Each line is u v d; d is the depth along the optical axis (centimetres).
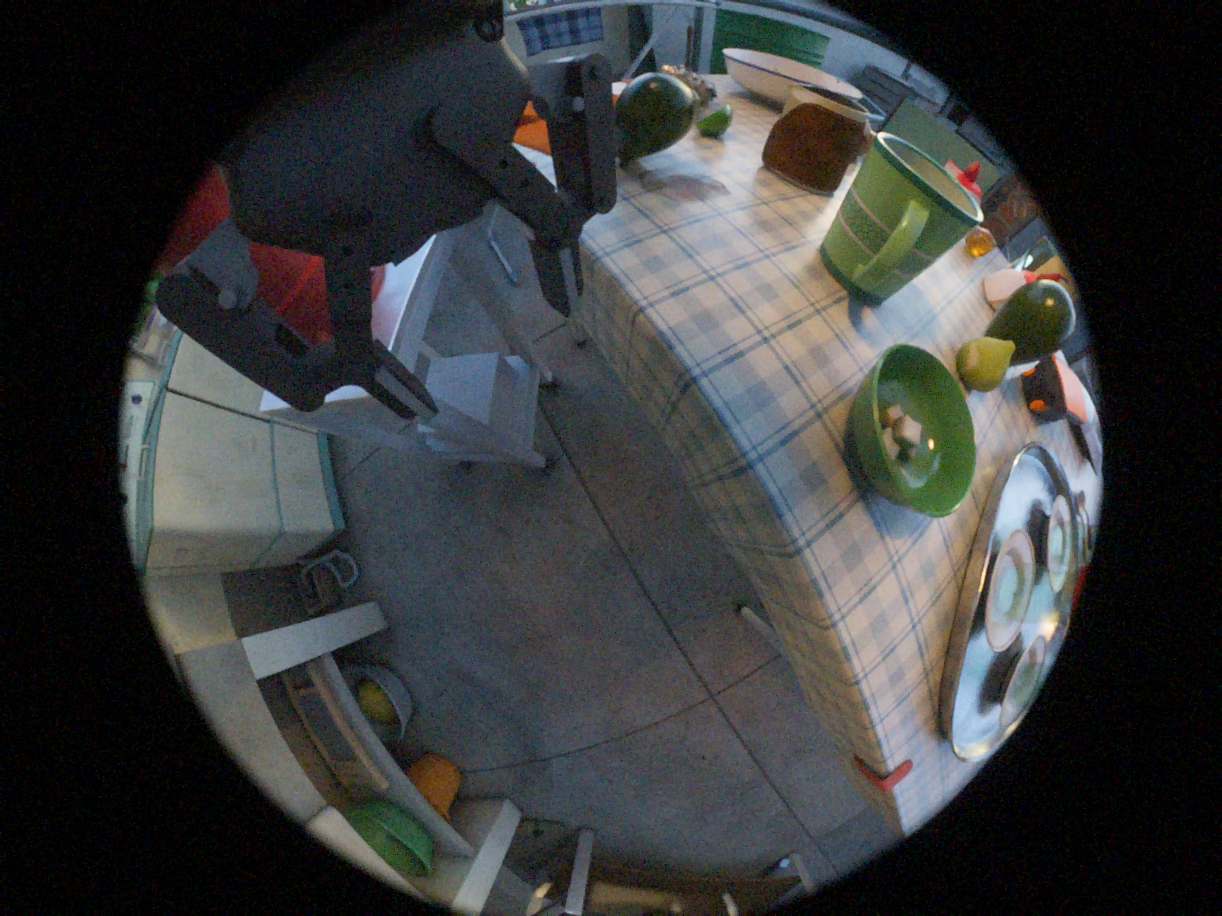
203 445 38.0
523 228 31.5
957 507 9.3
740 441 15.7
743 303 17.5
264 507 55.6
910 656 11.5
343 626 65.4
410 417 10.5
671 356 17.2
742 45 50.0
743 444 15.7
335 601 85.2
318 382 6.2
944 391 11.6
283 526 60.4
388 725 69.8
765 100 25.8
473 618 84.0
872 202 10.5
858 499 14.4
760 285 17.7
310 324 23.2
